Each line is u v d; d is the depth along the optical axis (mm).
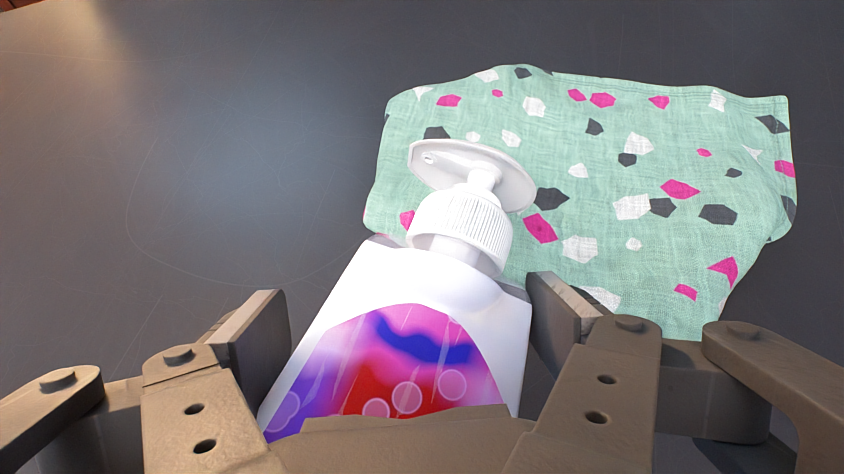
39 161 274
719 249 205
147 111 292
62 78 312
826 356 198
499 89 271
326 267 229
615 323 83
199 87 302
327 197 252
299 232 241
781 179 243
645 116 270
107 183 263
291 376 103
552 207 238
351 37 322
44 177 267
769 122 263
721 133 257
